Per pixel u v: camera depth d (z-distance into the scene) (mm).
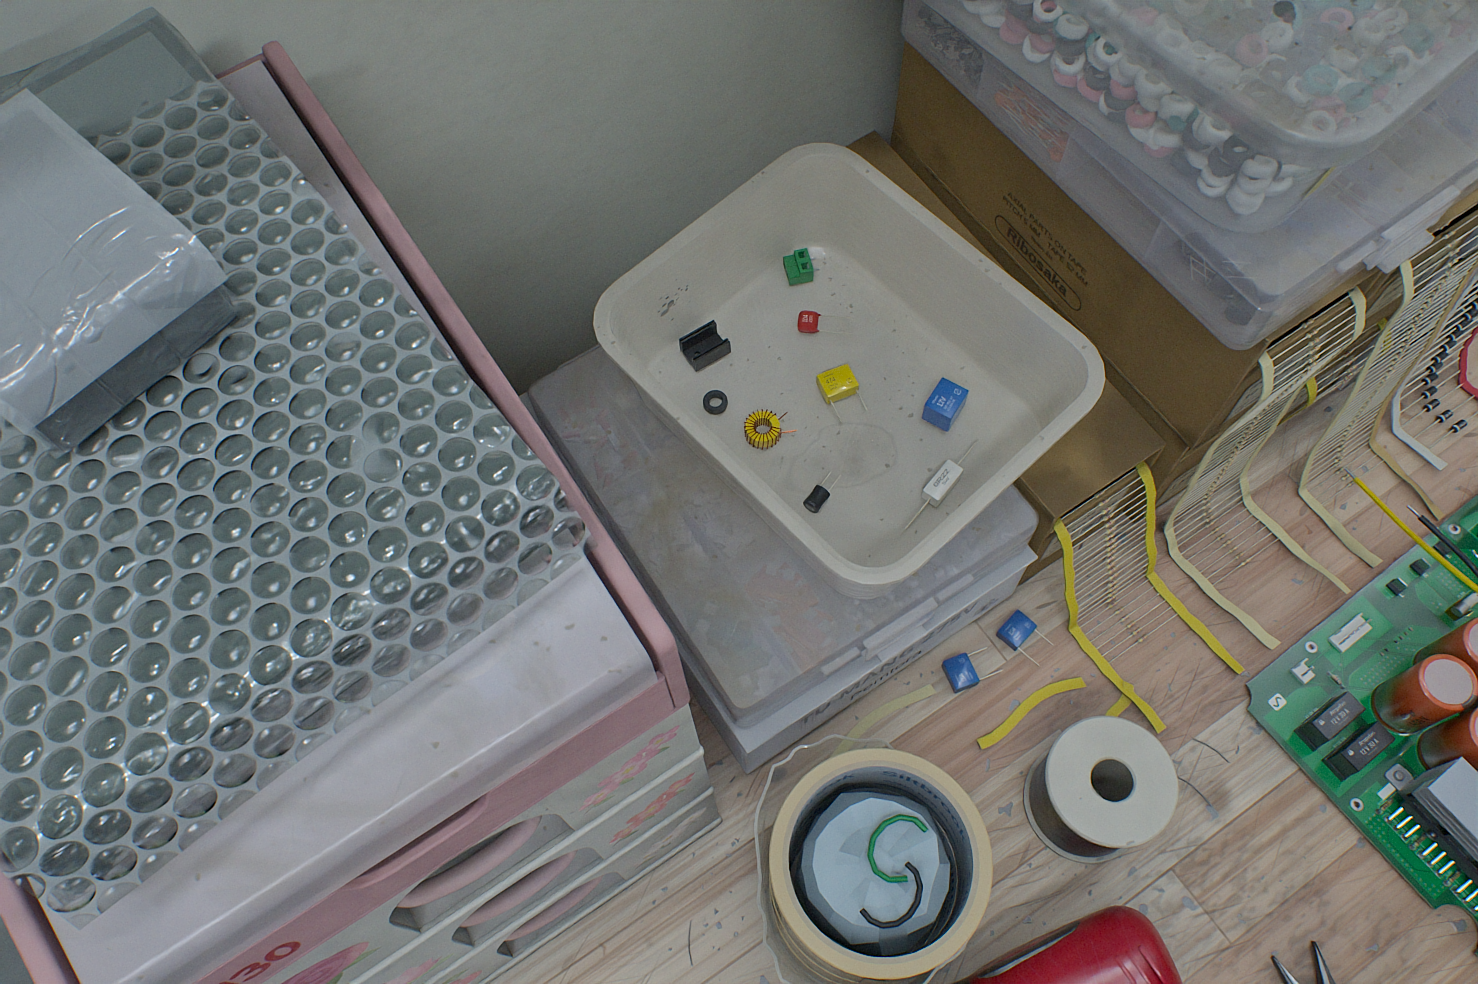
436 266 614
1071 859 616
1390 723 633
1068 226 588
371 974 440
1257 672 658
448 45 508
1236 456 637
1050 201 590
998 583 615
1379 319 624
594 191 640
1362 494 701
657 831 543
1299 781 633
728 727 591
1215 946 600
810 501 582
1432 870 608
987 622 675
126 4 414
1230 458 636
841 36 659
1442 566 677
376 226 391
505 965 598
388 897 372
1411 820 619
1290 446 716
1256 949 599
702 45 599
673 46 588
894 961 466
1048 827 607
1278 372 569
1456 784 580
